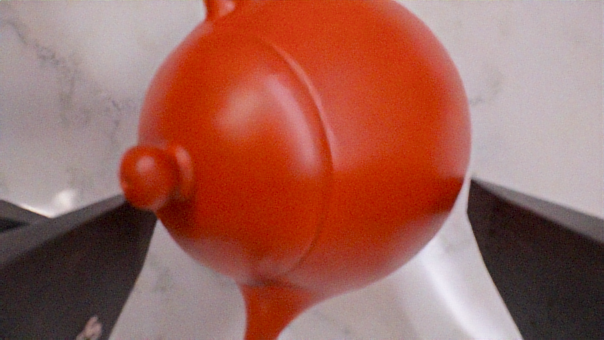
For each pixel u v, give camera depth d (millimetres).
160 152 79
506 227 93
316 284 97
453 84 96
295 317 105
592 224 76
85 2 215
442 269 185
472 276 184
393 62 85
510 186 190
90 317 88
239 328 185
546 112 195
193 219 88
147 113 93
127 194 80
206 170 82
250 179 80
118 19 213
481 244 105
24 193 199
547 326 82
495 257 98
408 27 93
